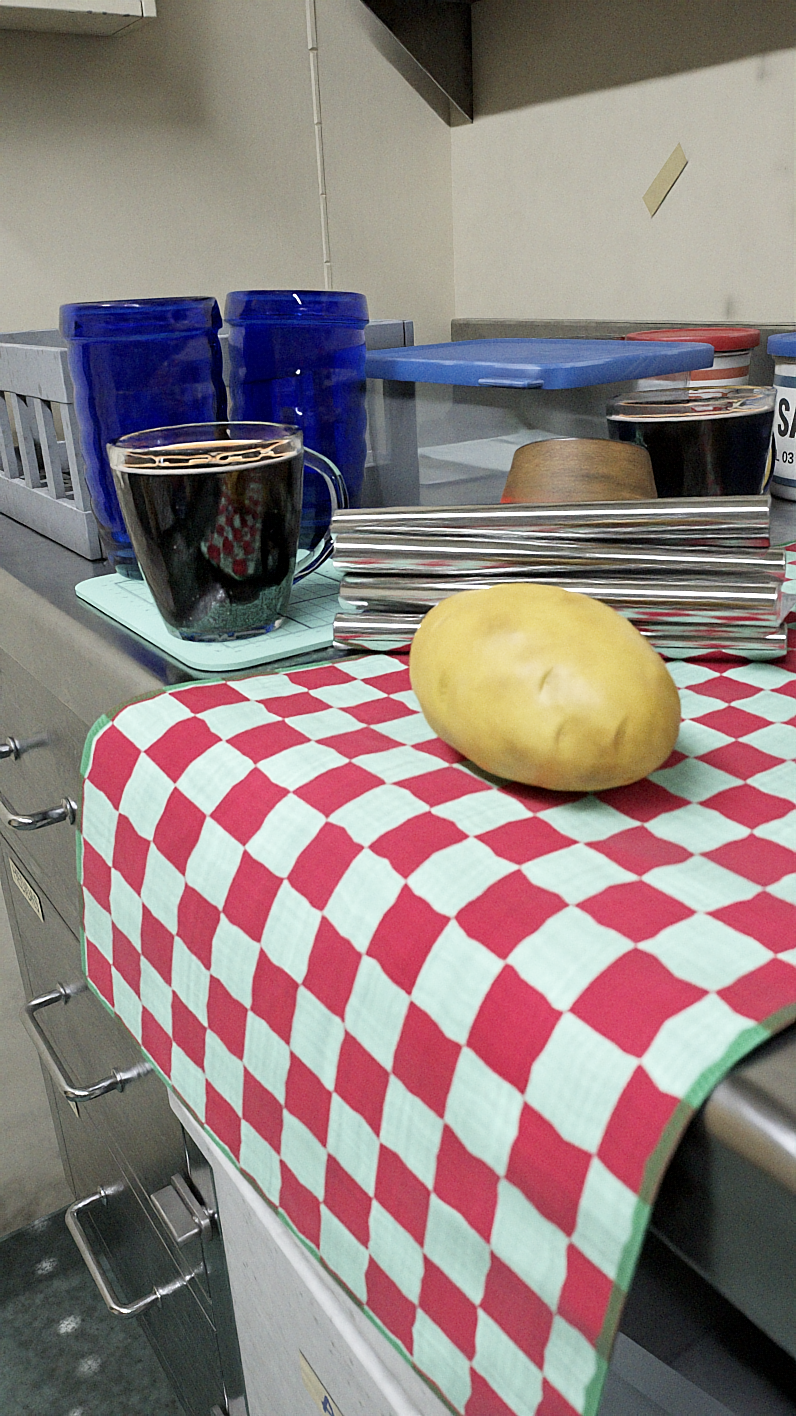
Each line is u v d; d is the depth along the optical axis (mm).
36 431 898
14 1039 1104
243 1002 340
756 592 390
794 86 768
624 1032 231
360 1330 429
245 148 972
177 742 378
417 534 454
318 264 1044
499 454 907
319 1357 484
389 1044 284
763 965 241
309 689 416
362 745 364
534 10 951
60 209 901
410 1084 278
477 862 289
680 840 298
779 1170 200
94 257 927
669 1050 223
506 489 476
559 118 959
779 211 803
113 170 915
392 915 290
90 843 403
